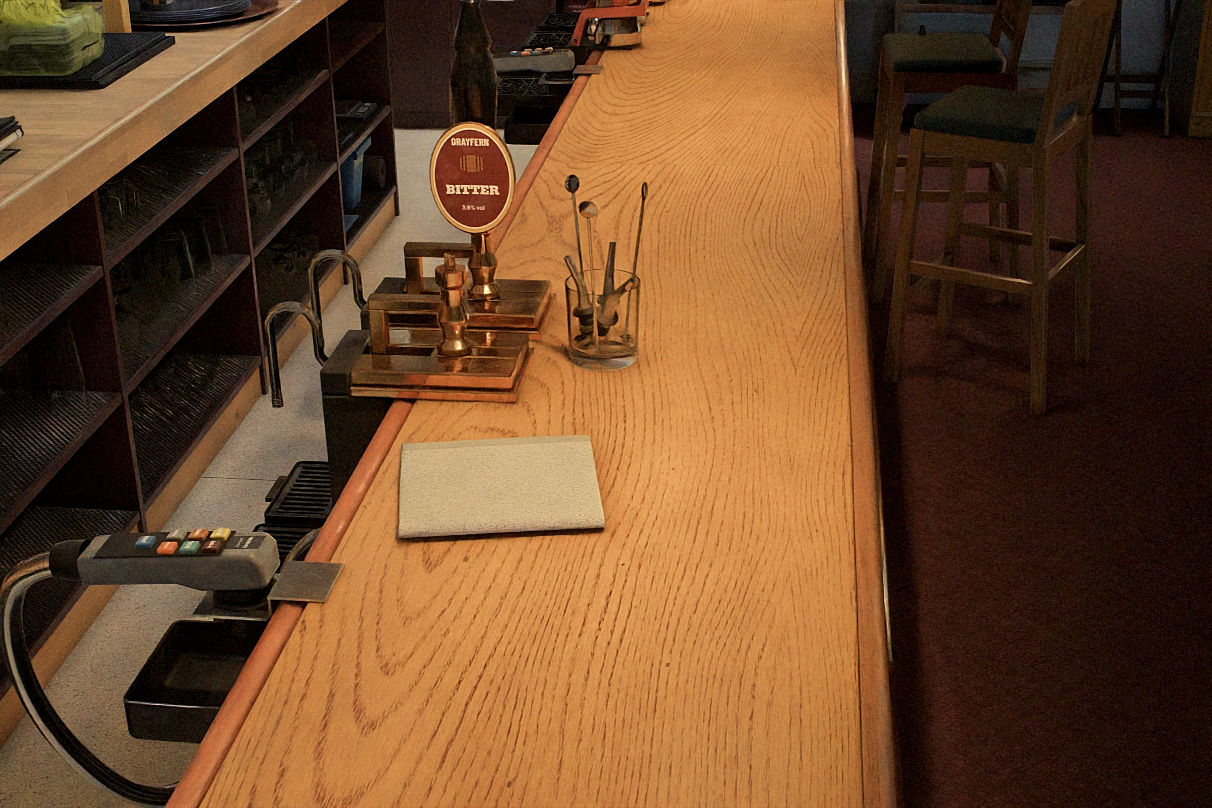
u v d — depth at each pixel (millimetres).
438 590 1346
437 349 1721
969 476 3922
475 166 1779
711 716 1182
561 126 2669
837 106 2744
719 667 1238
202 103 3778
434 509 1453
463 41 1739
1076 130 4181
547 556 1394
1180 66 6753
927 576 3505
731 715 1182
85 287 3268
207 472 4001
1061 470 3943
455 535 1430
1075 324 4485
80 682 3184
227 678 1449
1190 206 5777
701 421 1633
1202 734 2976
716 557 1388
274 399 1773
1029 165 4017
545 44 3608
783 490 1497
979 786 2854
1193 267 5212
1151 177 6100
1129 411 4238
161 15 4140
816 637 1274
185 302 3933
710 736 1160
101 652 3280
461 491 1484
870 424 1643
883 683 1229
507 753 1145
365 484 1528
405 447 1568
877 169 5172
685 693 1208
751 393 1692
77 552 1364
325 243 5126
